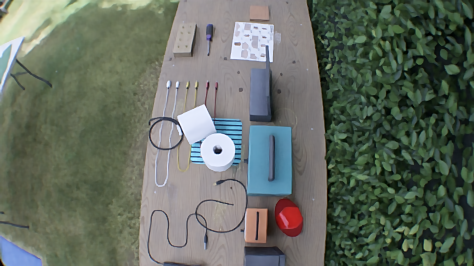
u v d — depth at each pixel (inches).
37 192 63.46
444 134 13.24
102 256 57.27
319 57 51.71
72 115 73.88
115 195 64.80
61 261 55.20
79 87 76.25
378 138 23.12
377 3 22.68
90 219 61.74
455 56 11.96
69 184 64.86
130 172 67.29
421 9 12.82
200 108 37.08
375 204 22.54
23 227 55.52
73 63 80.67
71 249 58.18
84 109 73.34
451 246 11.20
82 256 57.84
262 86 39.88
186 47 44.63
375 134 23.04
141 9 87.42
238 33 47.37
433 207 15.02
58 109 74.86
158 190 37.57
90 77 76.73
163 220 35.98
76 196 63.59
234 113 41.71
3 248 53.89
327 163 43.80
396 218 19.76
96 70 78.37
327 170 41.28
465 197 11.11
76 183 64.39
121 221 61.69
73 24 87.77
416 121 16.80
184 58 45.54
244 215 36.11
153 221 35.89
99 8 89.76
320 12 48.01
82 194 63.11
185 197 37.24
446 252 11.41
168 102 42.54
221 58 45.37
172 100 42.65
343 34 35.94
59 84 76.91
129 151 69.60
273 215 36.23
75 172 66.48
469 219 10.02
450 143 12.41
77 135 70.57
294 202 36.82
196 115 36.32
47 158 68.58
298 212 34.10
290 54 45.63
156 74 77.92
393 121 21.88
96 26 87.05
